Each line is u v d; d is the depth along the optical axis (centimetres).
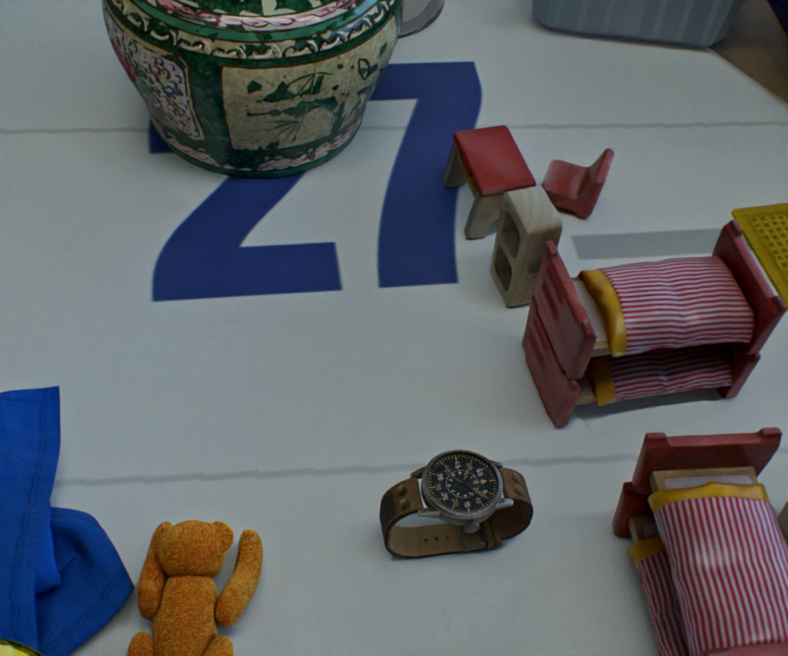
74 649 57.4
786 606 53.6
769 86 92.2
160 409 67.9
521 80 90.4
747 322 65.8
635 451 68.4
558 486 66.4
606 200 82.2
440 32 93.6
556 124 87.2
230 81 71.7
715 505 56.5
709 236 80.6
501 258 75.2
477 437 68.2
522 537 64.1
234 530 63.1
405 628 60.1
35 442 65.2
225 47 70.6
